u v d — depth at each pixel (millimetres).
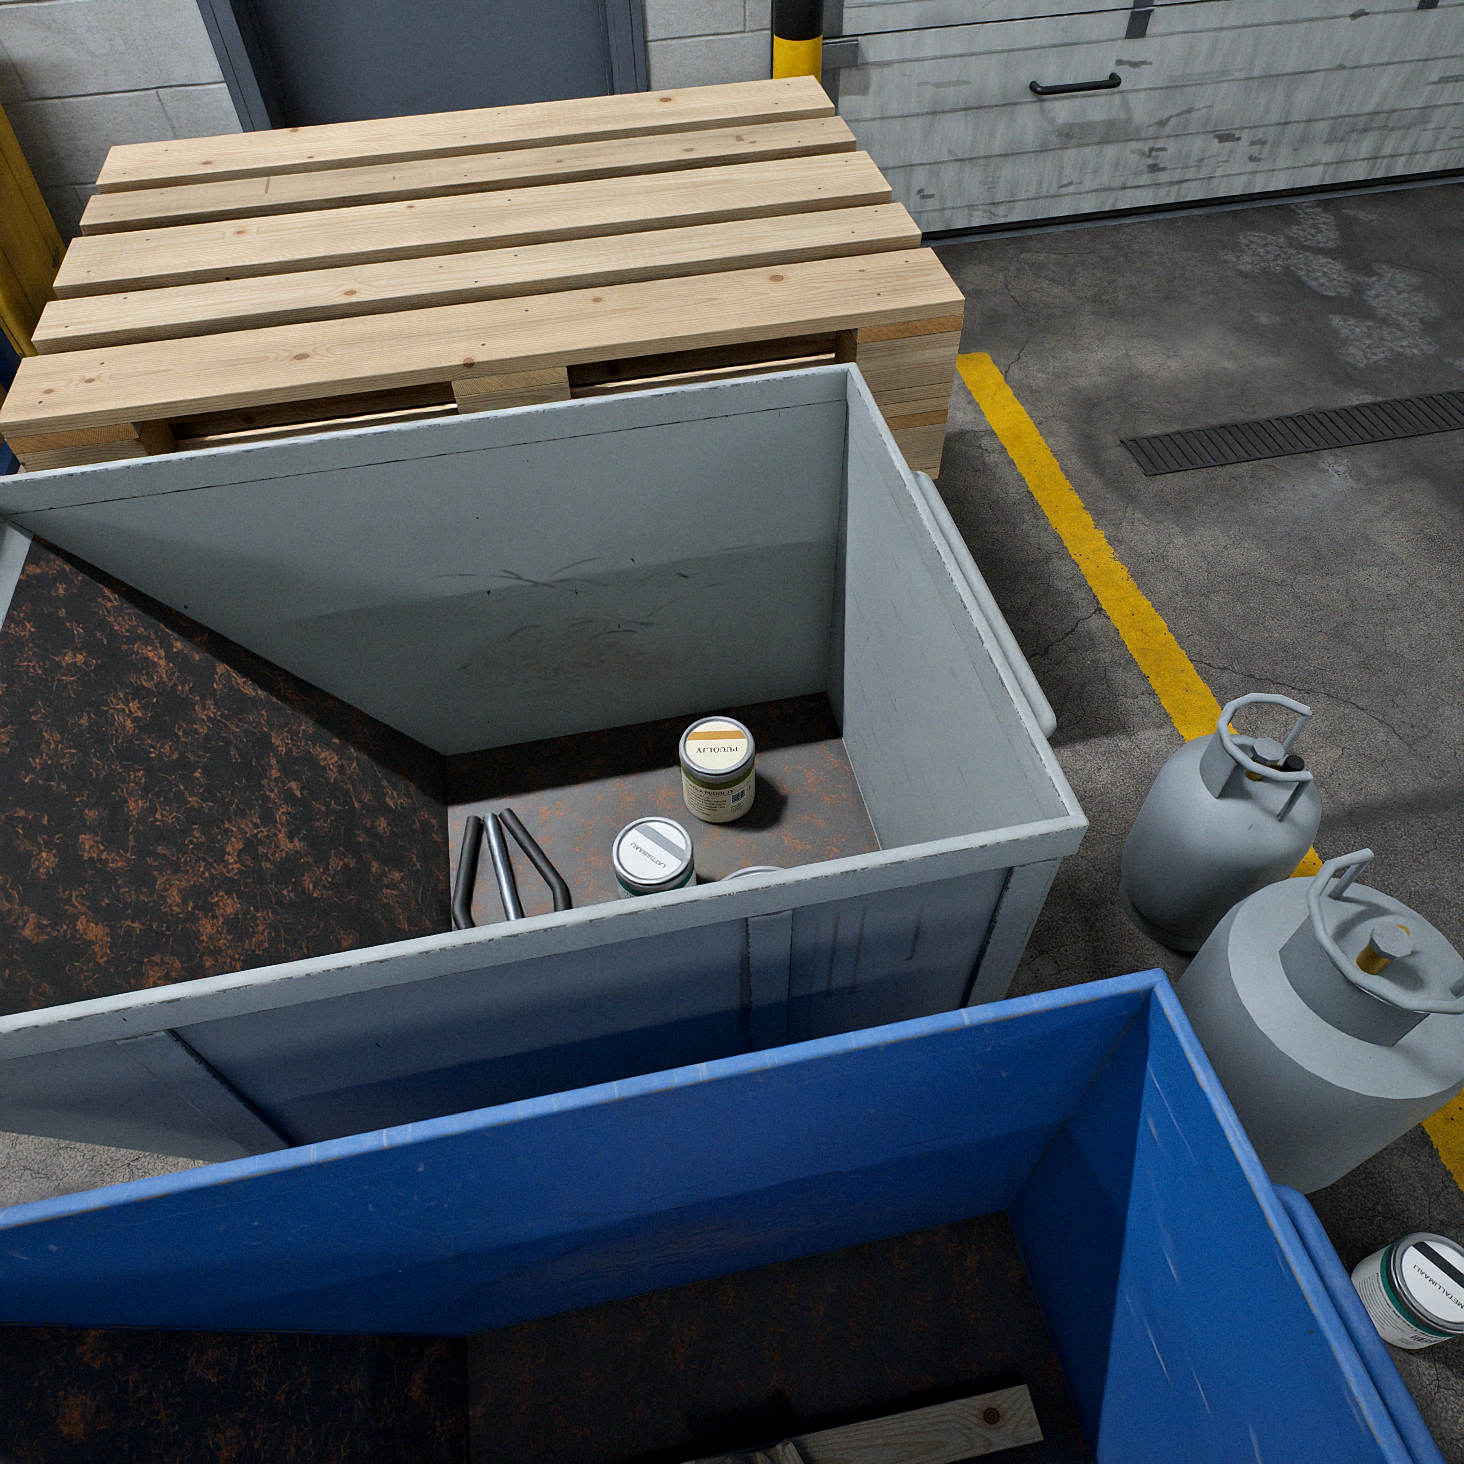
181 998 778
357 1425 1013
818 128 1711
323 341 1326
